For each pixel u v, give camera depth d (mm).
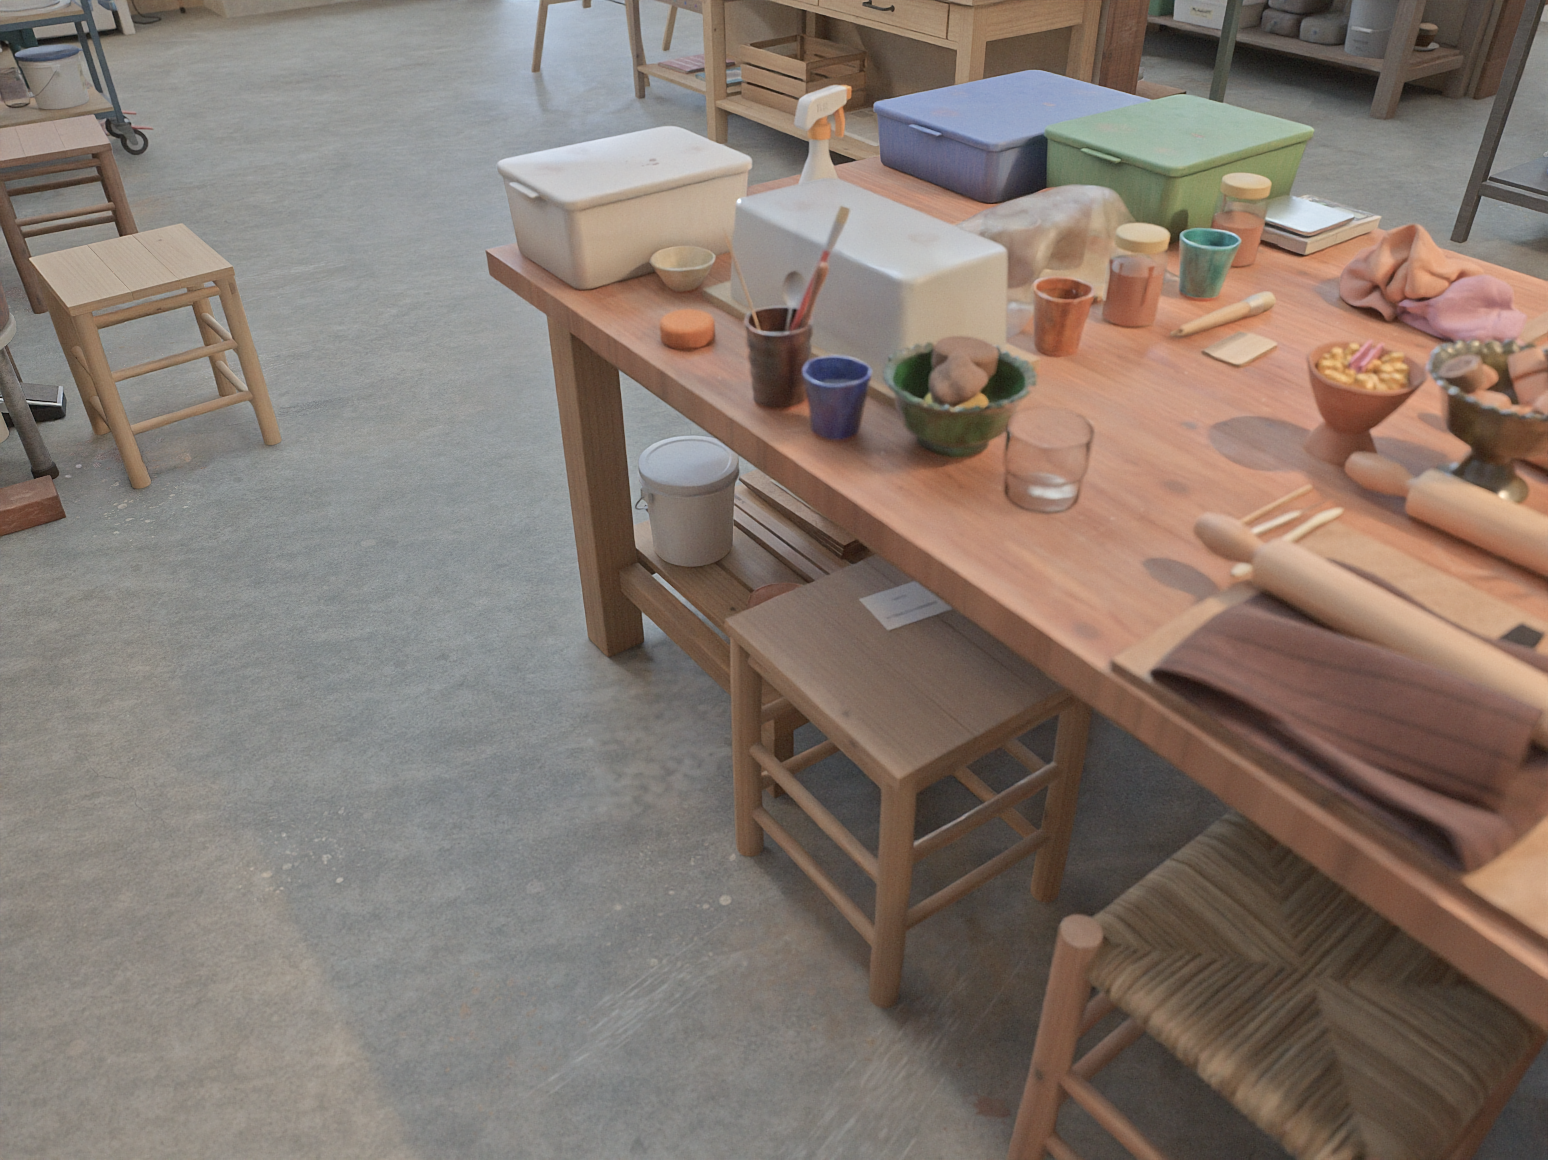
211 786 1954
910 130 2018
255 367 2753
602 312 1611
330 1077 1535
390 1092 1518
